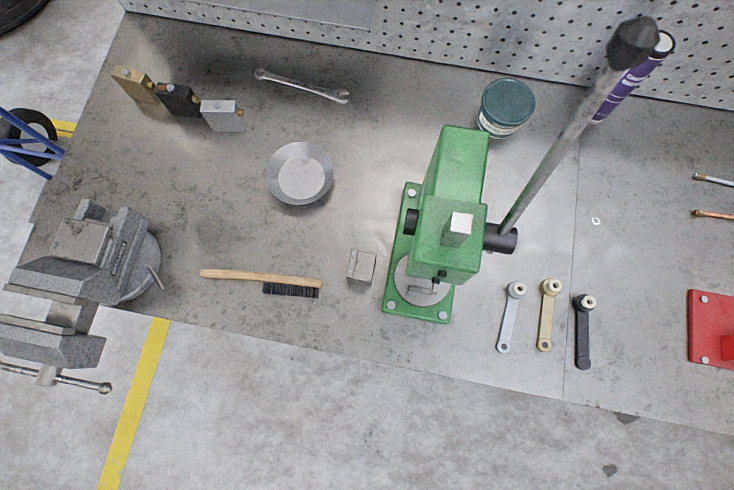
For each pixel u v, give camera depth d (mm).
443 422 1635
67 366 701
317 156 923
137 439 1621
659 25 796
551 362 829
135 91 947
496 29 881
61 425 1635
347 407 1650
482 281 872
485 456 1602
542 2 798
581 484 1577
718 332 832
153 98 958
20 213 1866
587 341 830
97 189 928
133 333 1727
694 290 854
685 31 798
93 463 1599
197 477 1586
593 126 967
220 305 860
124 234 800
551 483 1578
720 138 958
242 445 1614
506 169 939
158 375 1683
